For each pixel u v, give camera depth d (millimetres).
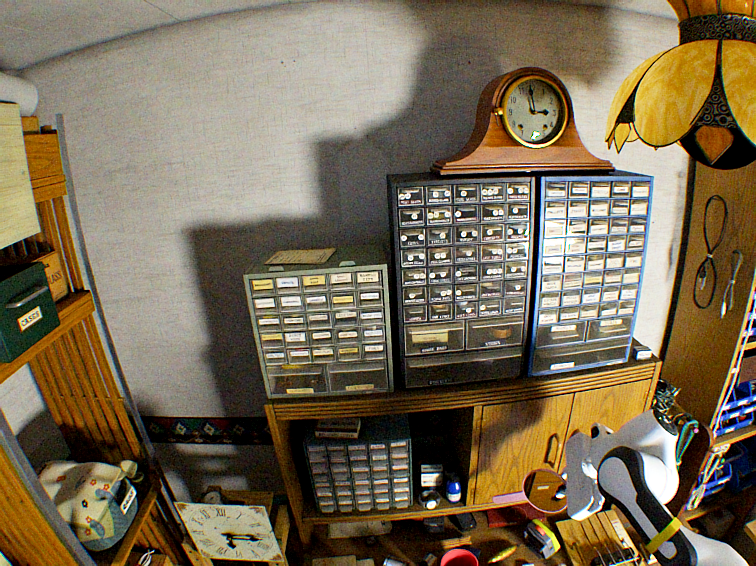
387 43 962
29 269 556
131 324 1187
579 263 880
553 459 1049
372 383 993
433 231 902
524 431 1005
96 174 1030
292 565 1608
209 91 980
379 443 1076
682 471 1075
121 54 925
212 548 875
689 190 1111
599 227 854
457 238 853
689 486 1030
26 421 918
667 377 1253
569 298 910
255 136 1026
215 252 1124
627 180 823
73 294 793
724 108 412
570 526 1123
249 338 1215
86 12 678
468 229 942
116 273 1130
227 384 1267
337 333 975
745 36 433
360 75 987
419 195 895
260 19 926
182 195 1066
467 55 977
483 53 976
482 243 860
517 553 1081
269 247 1126
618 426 1025
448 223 852
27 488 531
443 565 1013
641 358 982
